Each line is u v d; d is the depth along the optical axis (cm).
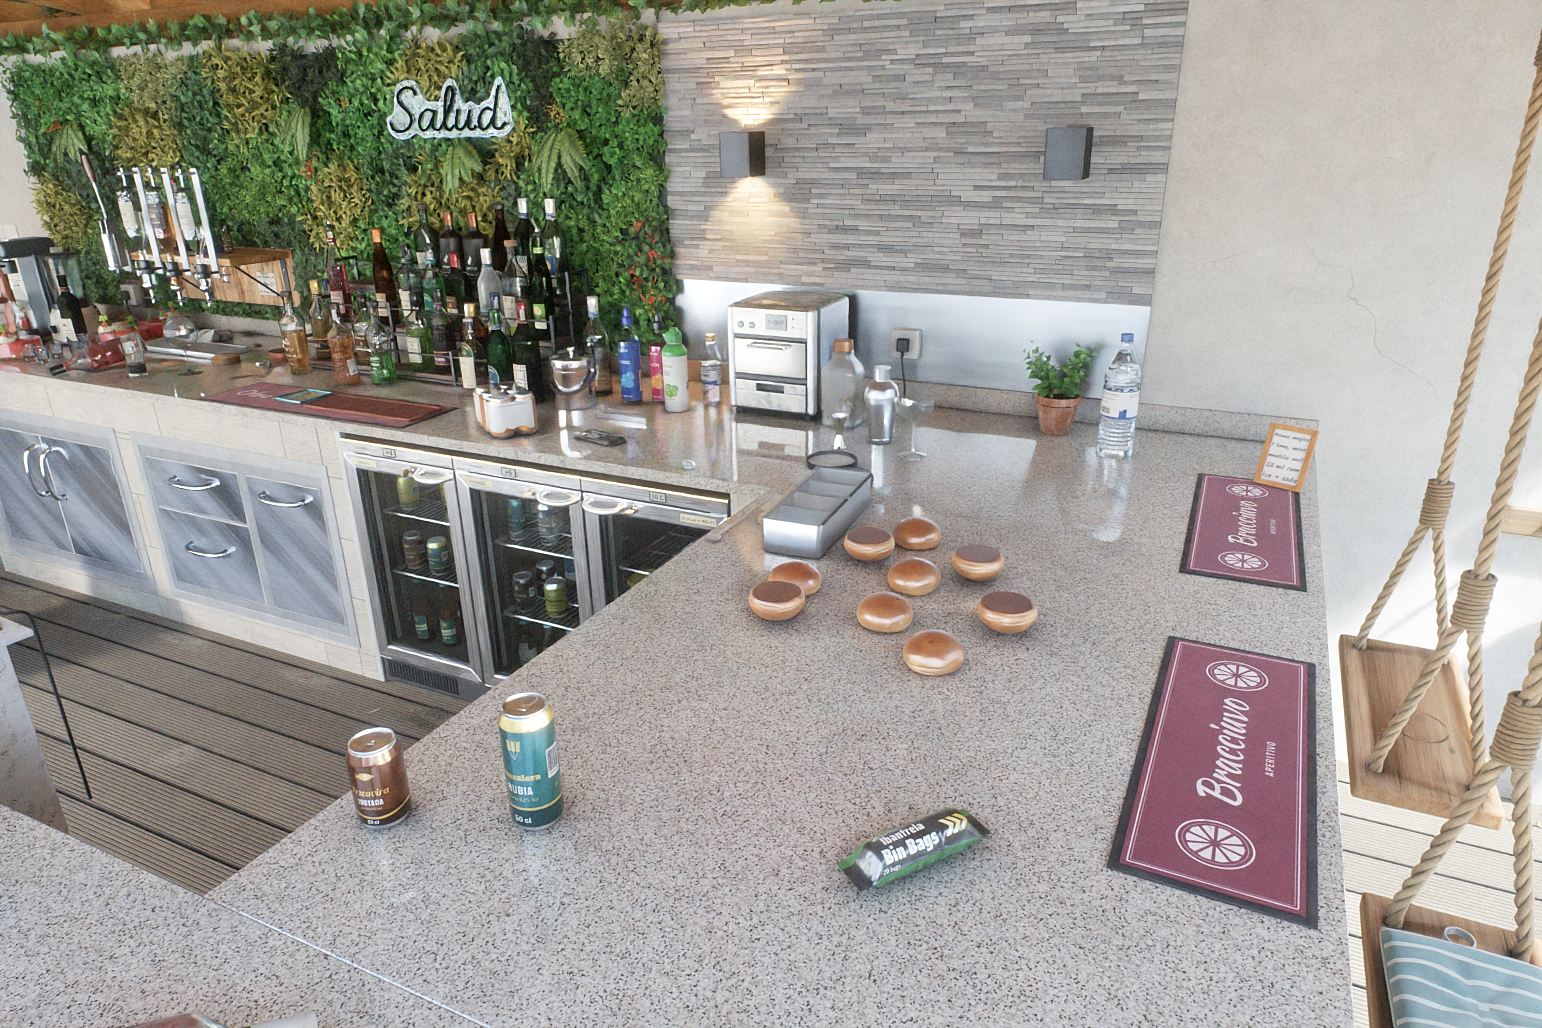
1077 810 126.0
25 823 126.9
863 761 136.3
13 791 176.6
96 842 263.4
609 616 177.6
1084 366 280.9
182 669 347.1
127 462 359.2
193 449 338.4
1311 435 227.5
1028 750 138.1
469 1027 97.1
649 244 327.0
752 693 152.9
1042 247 273.3
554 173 330.3
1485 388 241.7
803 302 284.1
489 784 132.9
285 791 282.4
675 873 116.5
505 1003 99.7
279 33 368.2
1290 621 171.9
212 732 310.4
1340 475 262.3
